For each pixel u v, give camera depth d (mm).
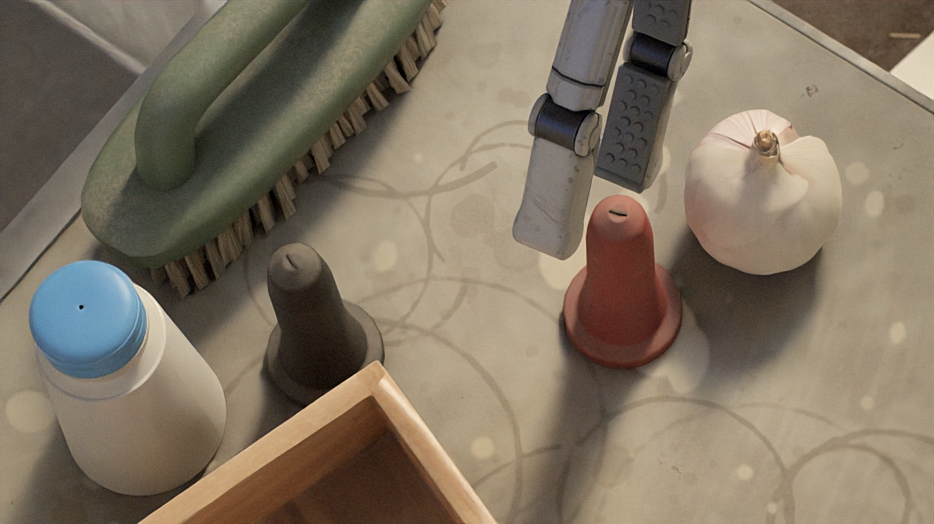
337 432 855
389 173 943
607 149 685
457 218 933
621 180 686
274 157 902
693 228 894
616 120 680
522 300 917
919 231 911
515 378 906
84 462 892
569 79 623
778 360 898
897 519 871
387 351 915
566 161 631
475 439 899
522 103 948
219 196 895
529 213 646
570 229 644
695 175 882
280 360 908
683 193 927
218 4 976
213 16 878
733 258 886
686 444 889
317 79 908
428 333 916
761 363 898
